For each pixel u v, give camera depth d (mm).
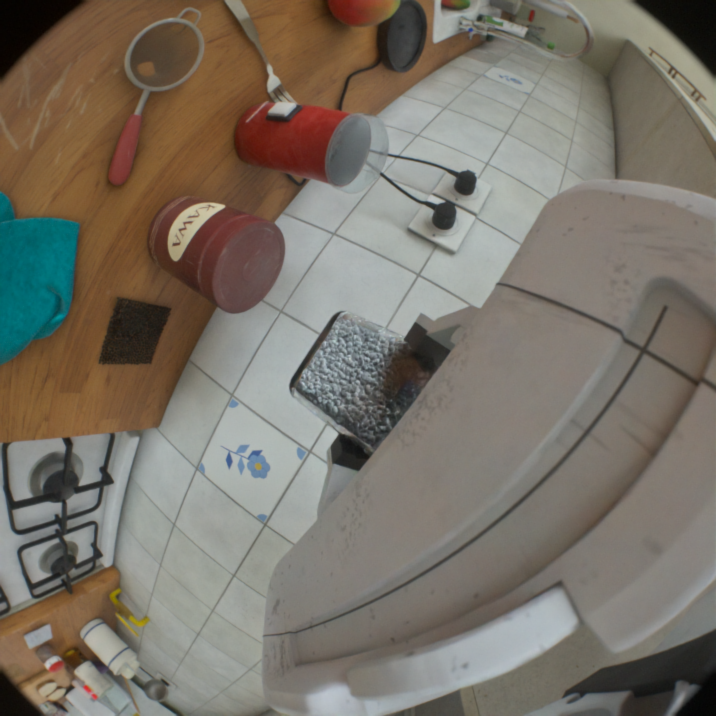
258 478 365
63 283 134
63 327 162
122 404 290
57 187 87
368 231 376
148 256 228
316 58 195
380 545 56
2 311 80
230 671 341
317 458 359
